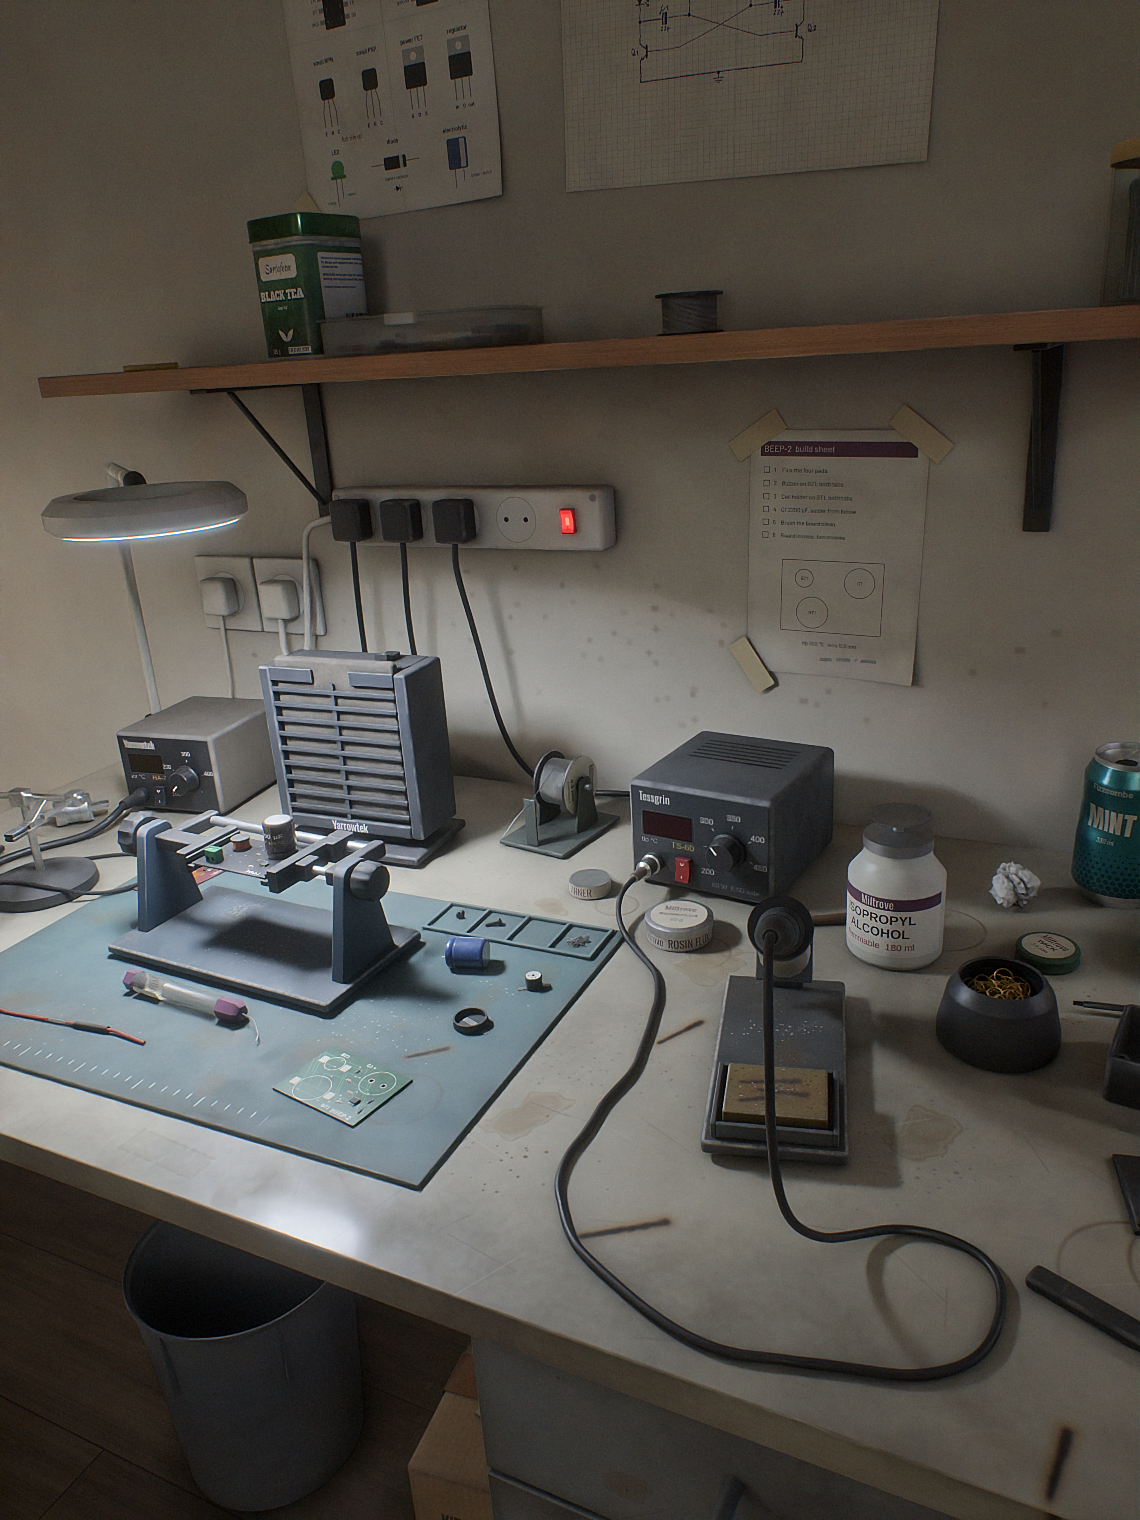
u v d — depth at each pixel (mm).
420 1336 1406
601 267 956
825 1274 525
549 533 1025
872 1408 458
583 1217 568
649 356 776
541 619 1099
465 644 1149
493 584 1110
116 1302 1487
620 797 1095
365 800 978
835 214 863
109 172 1145
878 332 706
